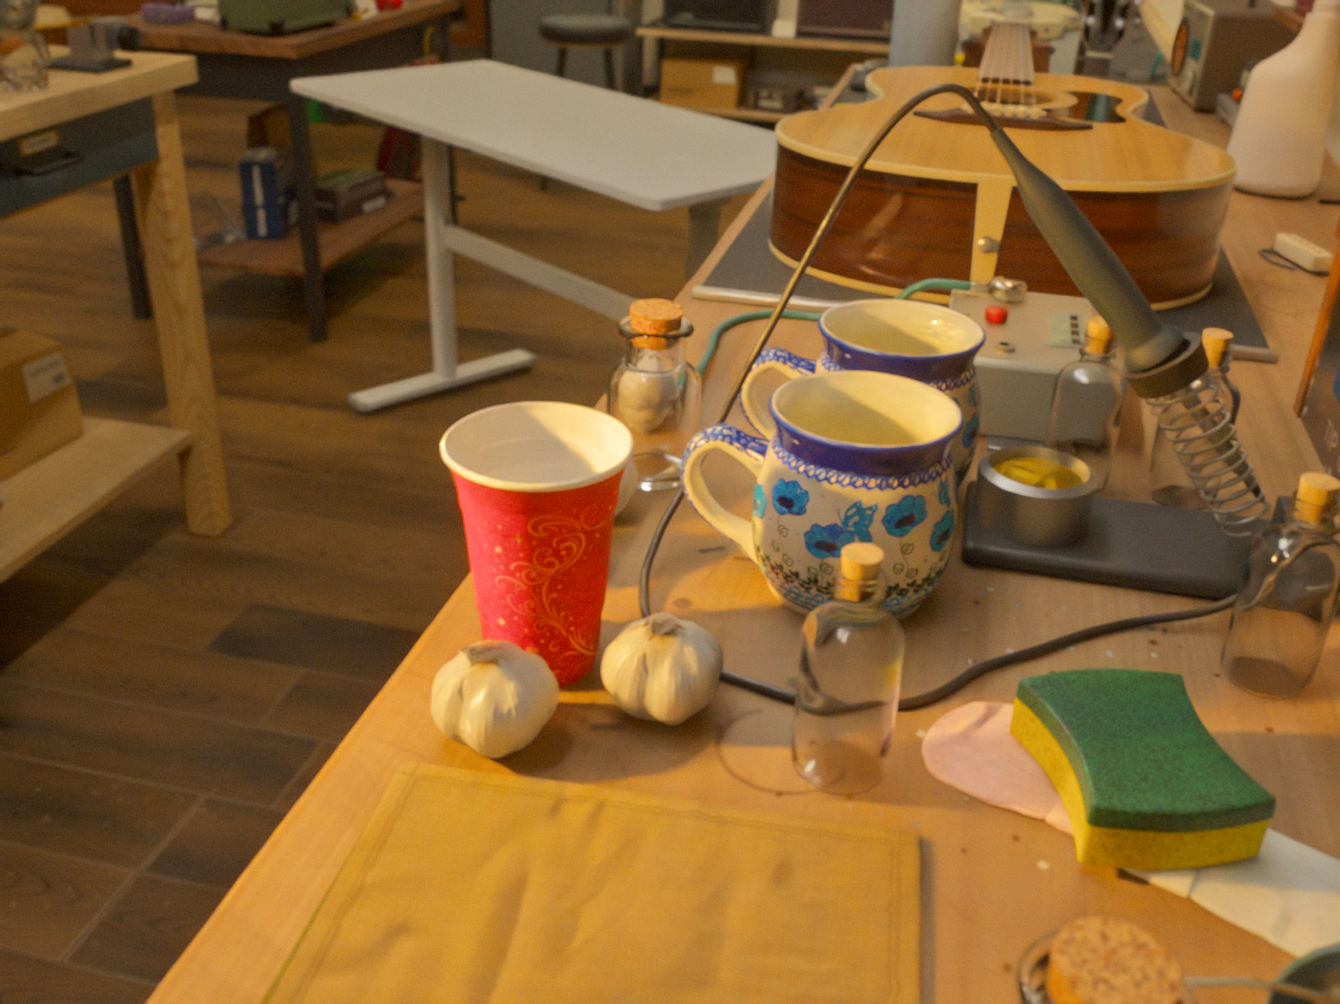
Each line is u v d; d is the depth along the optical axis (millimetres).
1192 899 473
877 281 1052
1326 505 551
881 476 587
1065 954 316
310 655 2187
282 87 3180
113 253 4081
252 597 2341
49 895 1691
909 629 627
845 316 744
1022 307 894
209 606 2310
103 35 2012
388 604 2334
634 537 698
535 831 490
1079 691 528
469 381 3257
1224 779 482
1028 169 622
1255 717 573
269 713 2044
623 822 496
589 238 4389
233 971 430
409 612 2313
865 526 591
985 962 444
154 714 2032
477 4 6536
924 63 1568
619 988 426
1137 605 653
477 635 610
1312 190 1393
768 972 434
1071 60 2950
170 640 2213
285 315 3636
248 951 438
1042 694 526
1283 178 1381
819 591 611
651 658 535
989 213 998
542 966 433
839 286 1068
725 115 5953
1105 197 981
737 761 535
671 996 424
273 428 2976
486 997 421
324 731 2008
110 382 3180
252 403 3096
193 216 4472
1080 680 535
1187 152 1075
